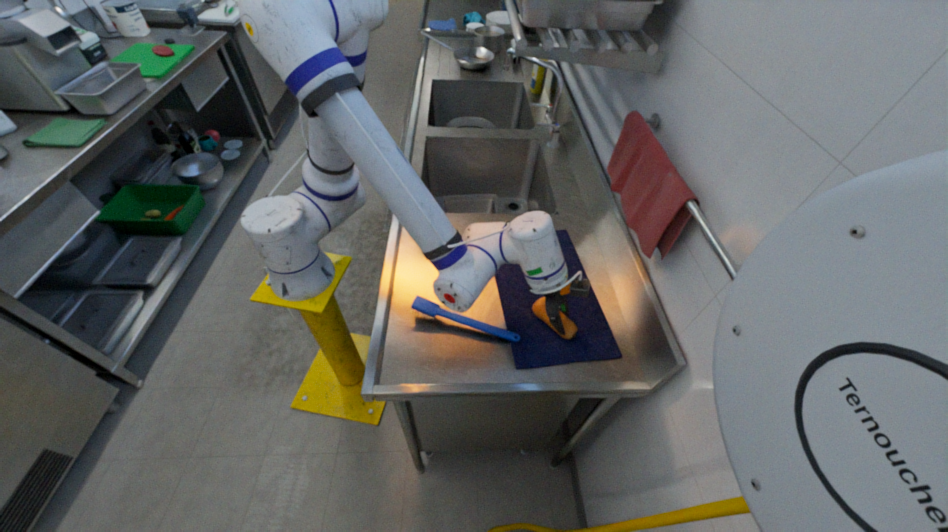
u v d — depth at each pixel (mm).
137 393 1699
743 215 644
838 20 490
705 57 746
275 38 571
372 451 1587
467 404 1054
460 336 962
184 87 1925
